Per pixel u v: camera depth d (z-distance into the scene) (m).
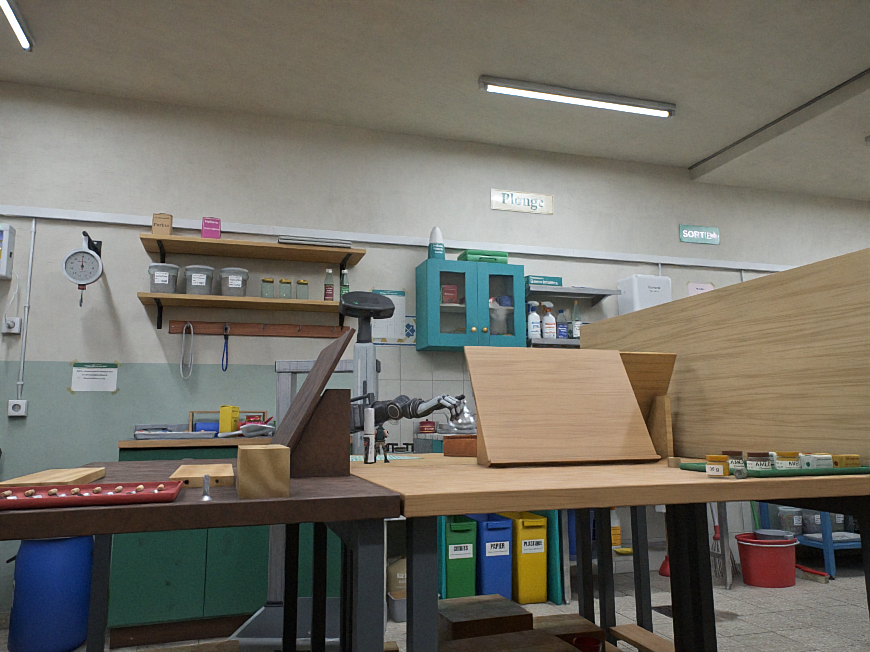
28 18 3.089
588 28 3.186
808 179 4.941
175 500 0.954
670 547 1.884
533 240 4.481
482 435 1.572
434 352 4.152
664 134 4.371
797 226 5.188
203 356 3.746
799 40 3.317
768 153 4.450
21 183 3.599
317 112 4.014
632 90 3.786
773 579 3.938
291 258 3.909
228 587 3.093
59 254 3.603
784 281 1.617
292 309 3.873
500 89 3.630
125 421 3.582
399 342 4.094
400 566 3.591
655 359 1.919
